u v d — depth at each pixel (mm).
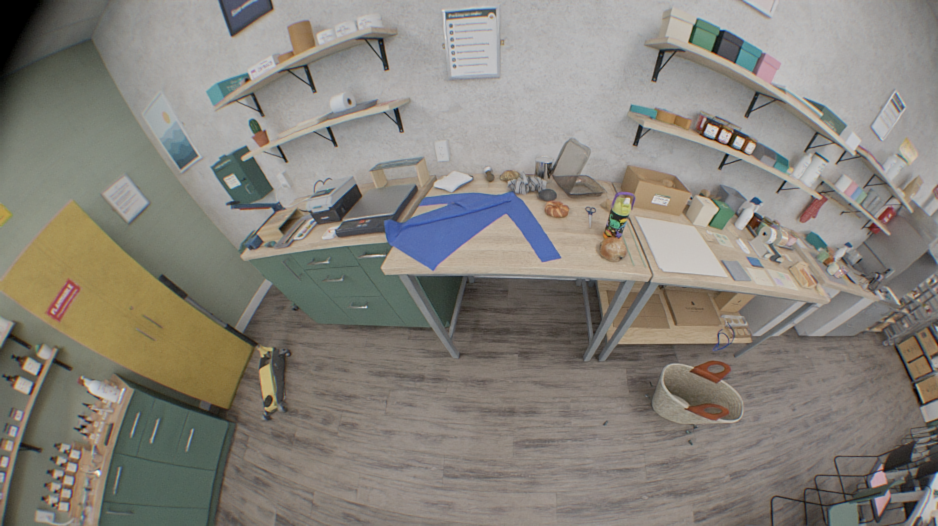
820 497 995
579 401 1410
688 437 1310
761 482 1122
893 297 1246
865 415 1363
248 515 647
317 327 1491
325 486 927
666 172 1130
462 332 1602
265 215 1051
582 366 1540
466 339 1575
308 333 1451
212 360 857
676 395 1456
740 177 1076
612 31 561
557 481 1148
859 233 1179
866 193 796
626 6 464
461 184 1011
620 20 517
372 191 928
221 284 1082
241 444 876
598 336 1240
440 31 526
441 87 737
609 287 1650
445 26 505
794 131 741
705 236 985
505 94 803
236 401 1020
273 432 1002
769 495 1065
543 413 1354
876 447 1145
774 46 432
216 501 577
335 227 815
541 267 753
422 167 988
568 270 766
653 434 1318
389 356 1446
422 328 1589
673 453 1254
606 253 777
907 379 1679
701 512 1048
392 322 1422
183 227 626
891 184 580
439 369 1440
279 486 833
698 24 407
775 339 1819
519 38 594
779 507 1008
